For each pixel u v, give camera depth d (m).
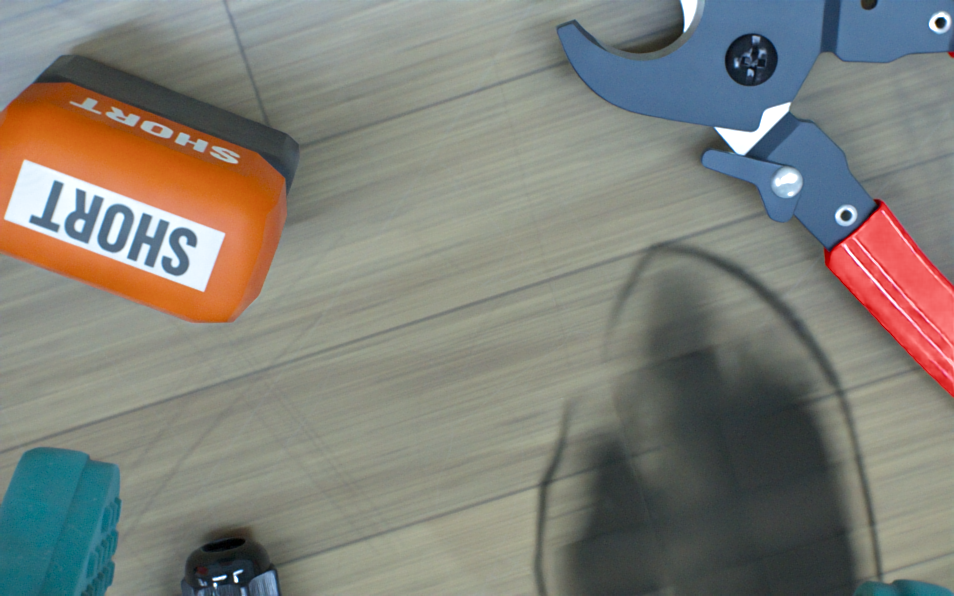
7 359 0.456
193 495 0.464
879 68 0.443
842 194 0.439
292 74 0.441
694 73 0.428
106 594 0.469
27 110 0.374
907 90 0.444
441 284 0.453
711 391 0.459
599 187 0.448
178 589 0.469
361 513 0.466
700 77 0.429
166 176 0.373
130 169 0.372
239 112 0.443
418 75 0.442
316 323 0.455
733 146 0.436
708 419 0.460
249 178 0.380
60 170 0.370
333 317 0.454
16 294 0.452
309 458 0.462
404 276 0.452
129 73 0.441
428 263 0.452
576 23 0.426
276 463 0.462
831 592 0.471
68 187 0.371
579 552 0.468
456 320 0.455
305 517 0.466
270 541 0.467
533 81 0.442
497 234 0.450
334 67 0.441
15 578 0.214
